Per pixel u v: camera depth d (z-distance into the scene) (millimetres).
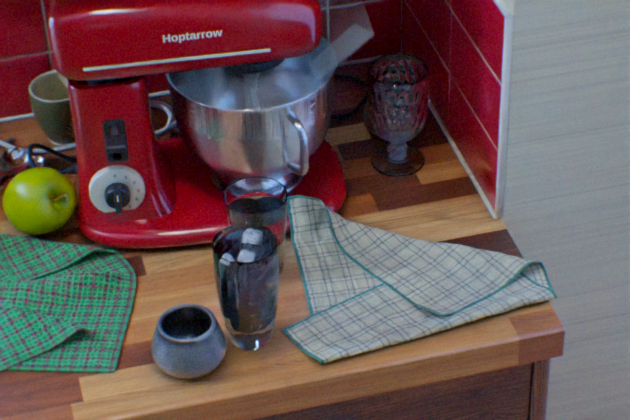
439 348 1954
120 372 1937
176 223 2111
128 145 2068
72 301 2037
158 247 2106
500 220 2150
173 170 2204
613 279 2275
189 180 2185
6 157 2262
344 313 2006
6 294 2034
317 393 1932
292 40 2010
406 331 1964
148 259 2106
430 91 2362
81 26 1949
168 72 2011
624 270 2270
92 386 1919
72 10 1949
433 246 2090
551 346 1987
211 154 2070
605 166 2144
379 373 1939
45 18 2294
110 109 2032
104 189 2088
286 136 2041
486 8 2037
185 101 2039
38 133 2345
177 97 2055
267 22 1987
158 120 2362
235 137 2031
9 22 2281
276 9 1984
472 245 2109
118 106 2032
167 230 2102
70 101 2041
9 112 2369
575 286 2264
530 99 2044
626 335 2350
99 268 2090
